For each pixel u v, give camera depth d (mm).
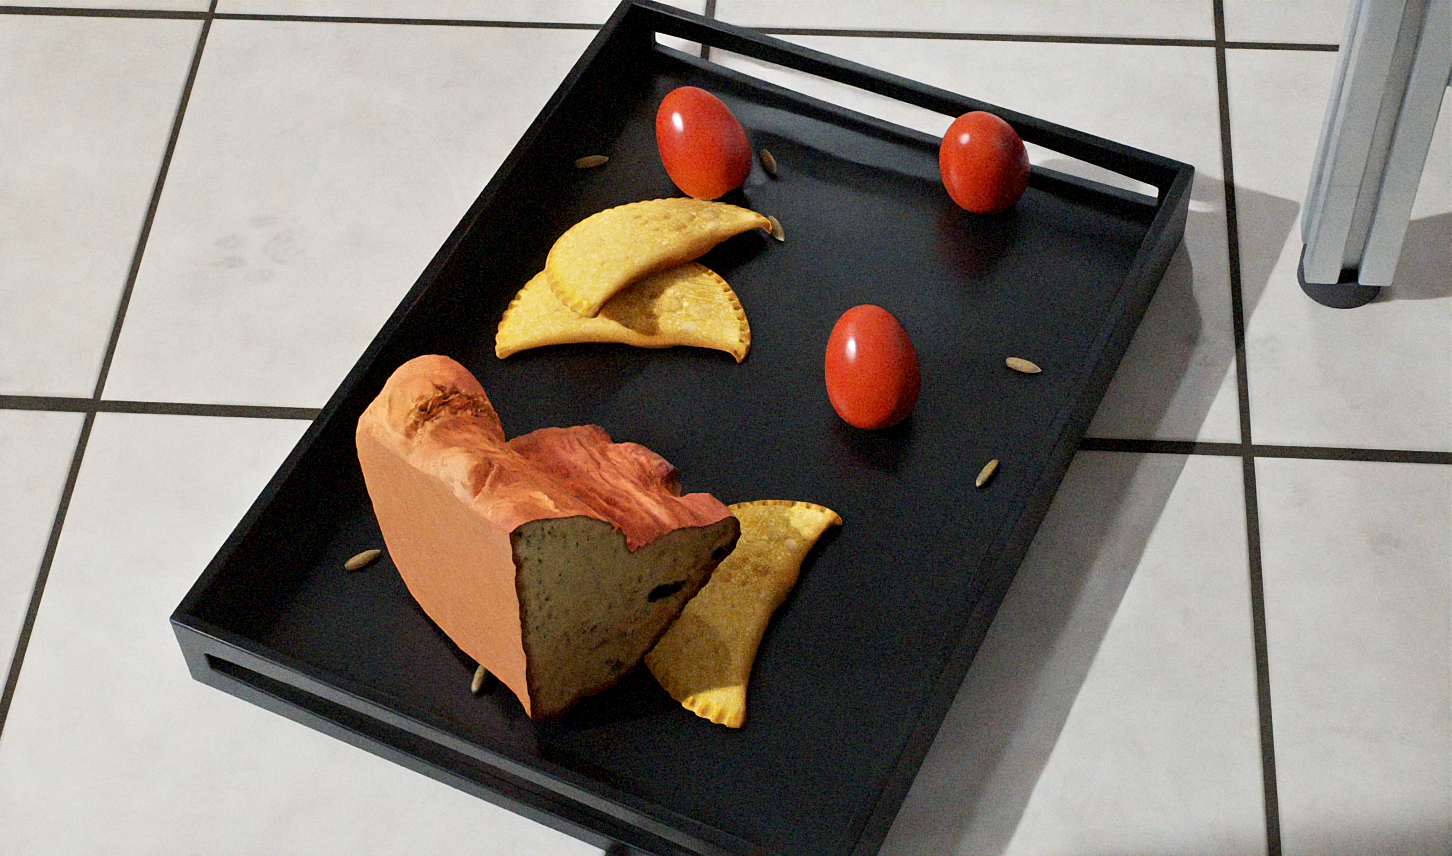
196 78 1530
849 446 1327
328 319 1406
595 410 1347
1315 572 1281
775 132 1473
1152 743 1222
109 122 1508
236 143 1494
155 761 1231
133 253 1441
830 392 1316
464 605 1205
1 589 1298
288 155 1487
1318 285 1384
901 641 1250
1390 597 1271
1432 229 1425
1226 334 1382
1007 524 1237
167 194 1470
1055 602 1274
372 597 1275
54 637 1278
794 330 1378
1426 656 1248
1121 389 1359
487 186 1390
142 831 1207
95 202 1467
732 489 1311
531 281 1394
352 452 1329
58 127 1507
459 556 1173
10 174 1483
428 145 1489
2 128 1507
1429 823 1190
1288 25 1533
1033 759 1218
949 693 1222
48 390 1379
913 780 1210
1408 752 1215
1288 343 1376
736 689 1223
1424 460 1325
